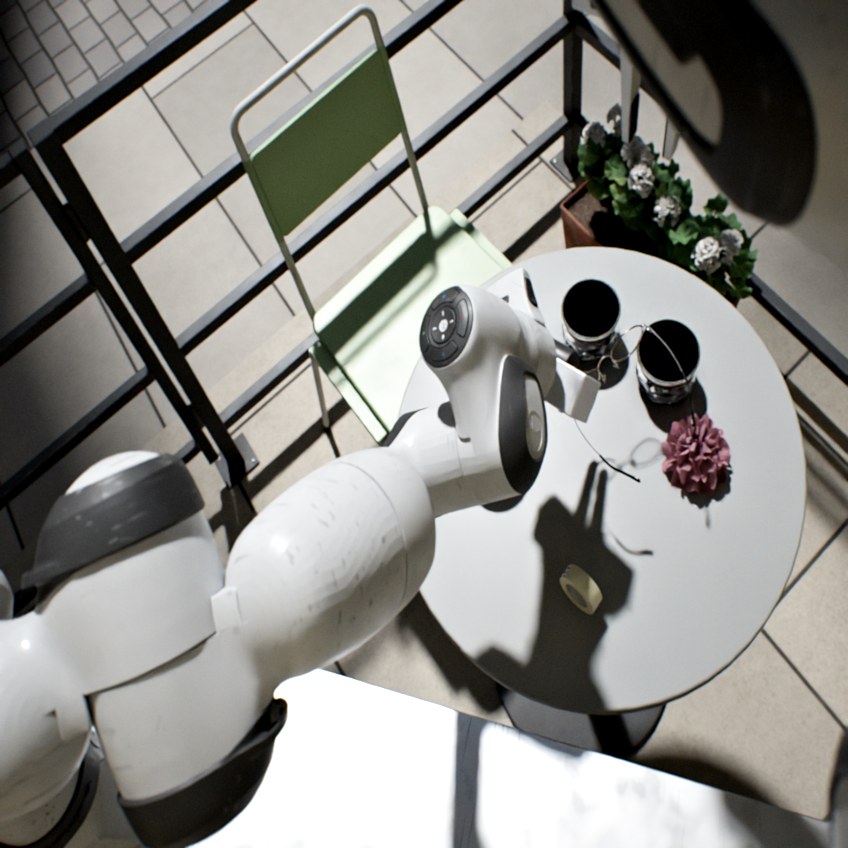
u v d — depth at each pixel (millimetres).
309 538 514
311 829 917
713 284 1942
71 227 1416
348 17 1446
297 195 1526
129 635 486
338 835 910
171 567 500
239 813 526
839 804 268
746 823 855
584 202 2112
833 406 1906
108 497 489
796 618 1711
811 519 1798
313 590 502
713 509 1050
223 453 2006
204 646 507
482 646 1018
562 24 1990
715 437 1056
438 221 1707
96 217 1431
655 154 1962
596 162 1998
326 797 930
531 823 886
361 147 1575
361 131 1560
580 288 1161
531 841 878
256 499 2030
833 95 255
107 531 485
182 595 501
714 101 291
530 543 1067
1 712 474
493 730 934
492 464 770
